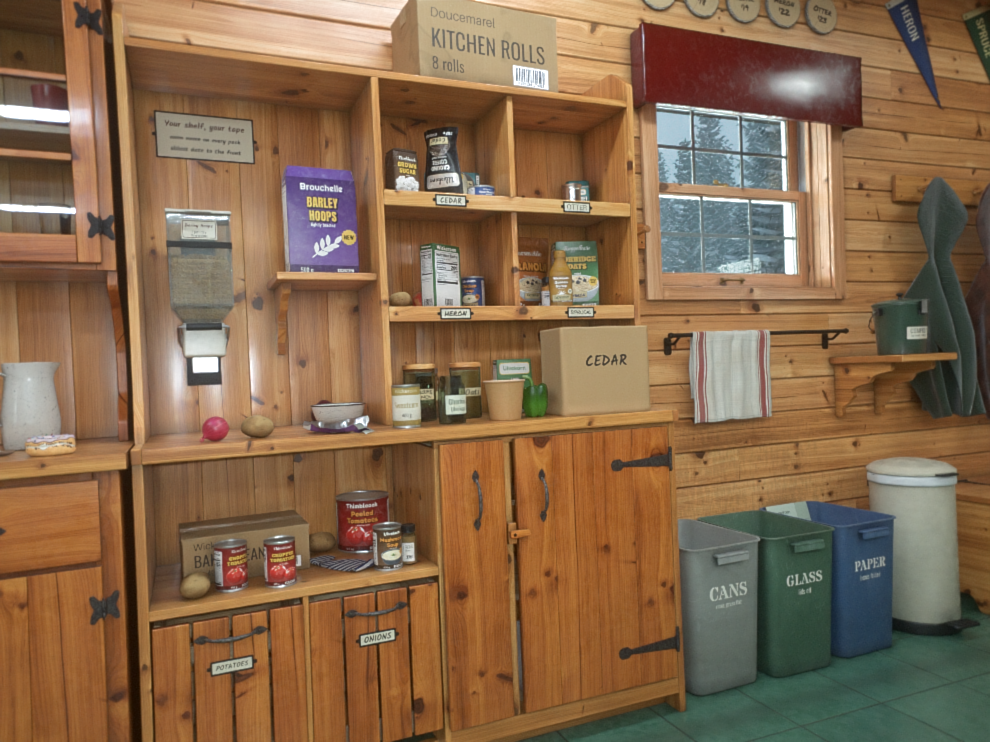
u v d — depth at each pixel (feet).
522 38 7.171
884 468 9.048
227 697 5.498
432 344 7.628
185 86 6.523
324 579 5.916
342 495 7.056
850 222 10.031
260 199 6.966
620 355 6.862
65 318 6.338
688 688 7.507
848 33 10.018
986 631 8.890
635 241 7.512
